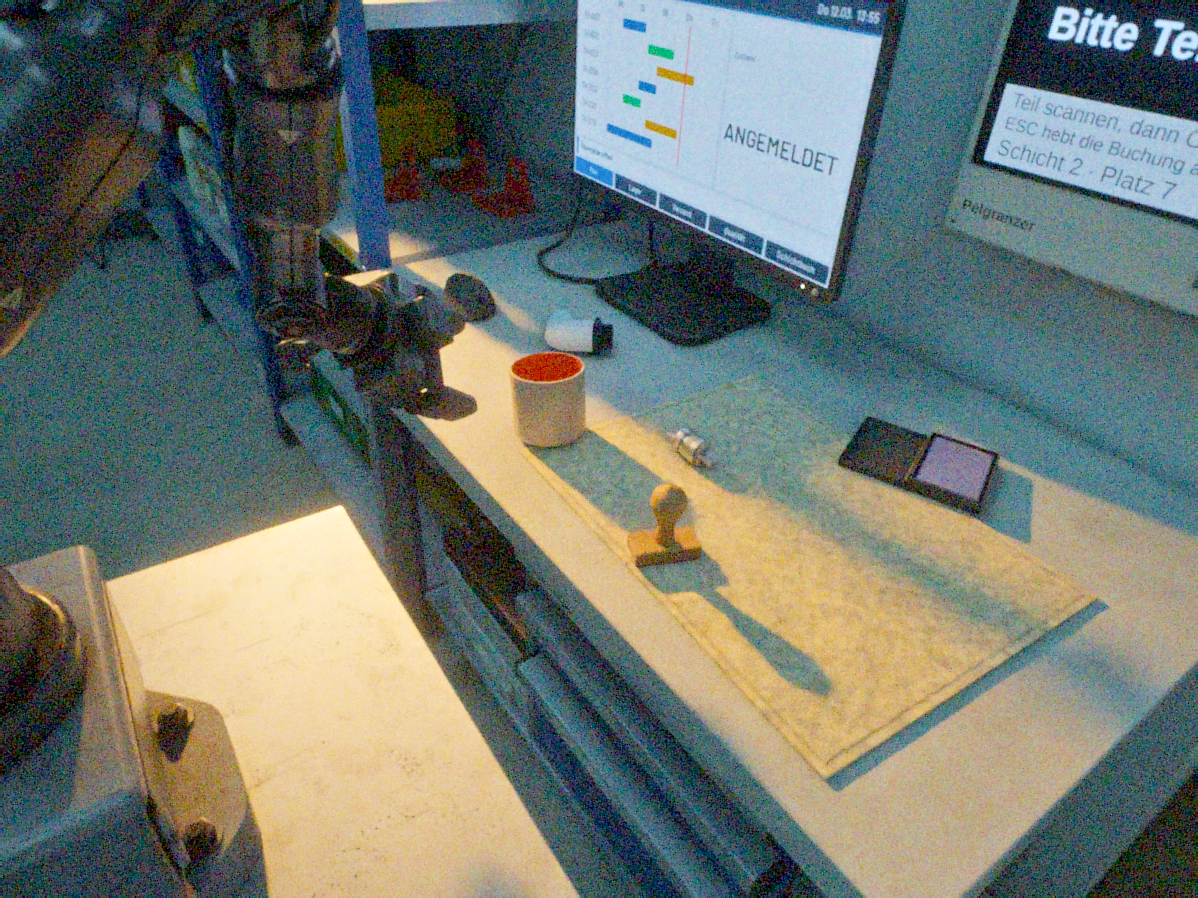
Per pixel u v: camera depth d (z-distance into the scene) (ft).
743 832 2.307
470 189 5.150
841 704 1.955
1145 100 2.361
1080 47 2.454
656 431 2.914
